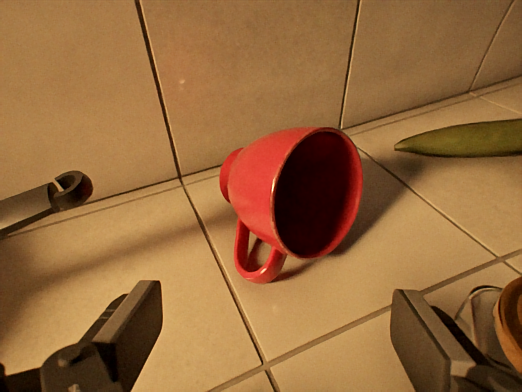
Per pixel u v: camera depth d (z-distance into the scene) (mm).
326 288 266
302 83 364
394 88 422
